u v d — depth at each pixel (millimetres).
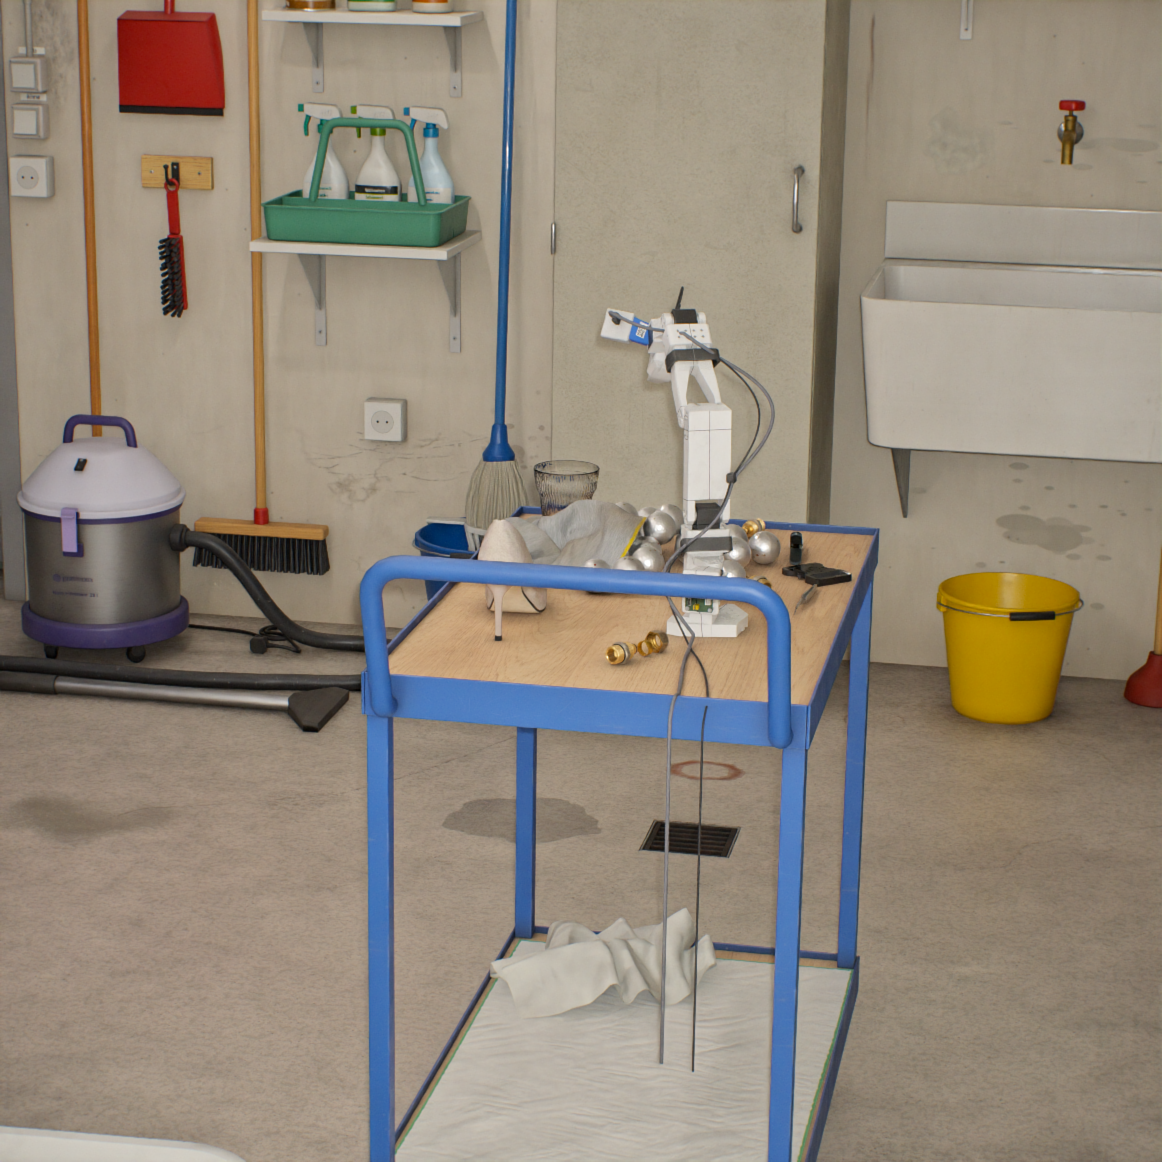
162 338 5909
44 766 5045
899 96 5454
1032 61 5384
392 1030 3074
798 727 2863
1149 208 5413
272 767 5059
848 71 5462
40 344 5970
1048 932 4340
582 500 3471
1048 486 5601
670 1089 3379
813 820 4825
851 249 5555
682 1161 3194
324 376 5857
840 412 5648
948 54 5413
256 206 5724
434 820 4796
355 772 5038
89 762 5071
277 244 5475
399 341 5802
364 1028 3950
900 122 5467
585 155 5156
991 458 5610
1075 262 5458
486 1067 3432
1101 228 5430
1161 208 5408
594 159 5154
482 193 5680
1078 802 4937
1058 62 5374
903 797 4950
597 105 5126
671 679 2970
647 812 4852
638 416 5270
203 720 5323
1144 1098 3765
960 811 4882
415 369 5811
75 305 5930
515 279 5714
